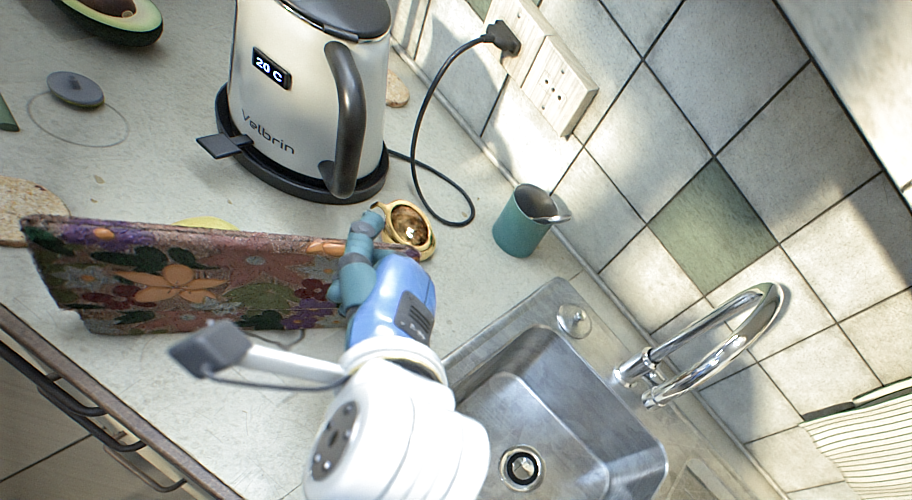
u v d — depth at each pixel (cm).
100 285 35.1
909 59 23.4
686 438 83.3
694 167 62.6
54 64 45.2
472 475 24.1
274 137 49.6
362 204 60.2
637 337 84.9
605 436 83.9
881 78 24.3
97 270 33.8
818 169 55.8
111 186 44.6
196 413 42.7
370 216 35.0
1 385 92.6
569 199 75.3
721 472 86.0
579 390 79.4
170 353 19.3
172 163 48.5
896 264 58.3
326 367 25.4
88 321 38.4
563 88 61.3
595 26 57.6
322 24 41.3
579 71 60.3
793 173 57.3
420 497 22.3
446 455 23.0
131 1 47.0
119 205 44.5
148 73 50.0
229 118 51.6
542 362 79.1
